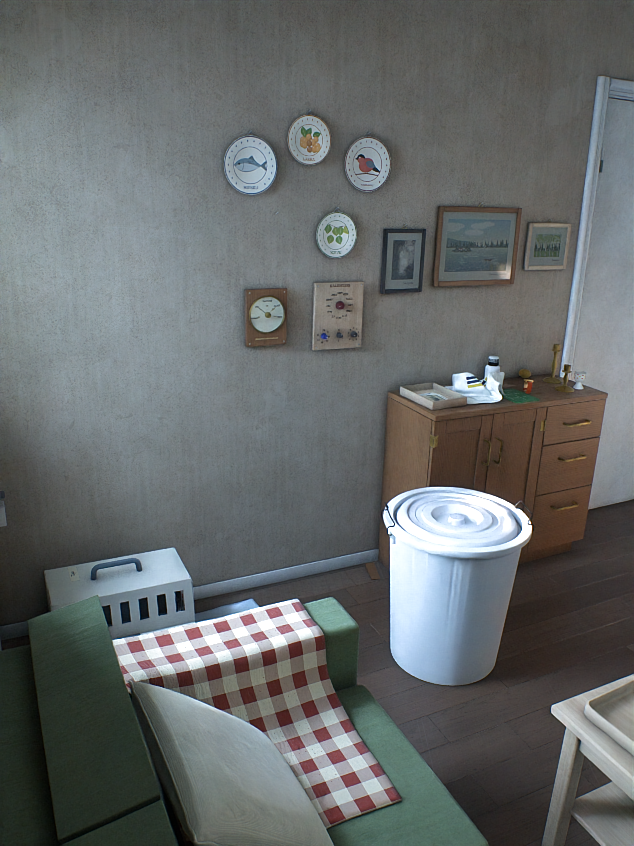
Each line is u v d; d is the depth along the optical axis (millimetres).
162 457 2602
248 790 1156
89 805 916
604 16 2833
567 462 3028
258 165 2417
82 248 2263
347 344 2771
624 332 3436
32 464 2405
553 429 2930
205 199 2383
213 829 1041
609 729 1552
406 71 2545
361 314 2757
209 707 1350
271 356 2666
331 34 2389
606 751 1515
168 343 2481
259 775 1236
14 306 2228
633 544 3386
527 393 2940
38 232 2192
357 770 1462
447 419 2667
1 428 2325
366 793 1405
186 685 1511
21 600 2535
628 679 1749
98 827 895
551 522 3102
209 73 2262
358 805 1376
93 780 954
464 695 2340
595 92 2929
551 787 1970
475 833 1323
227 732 1303
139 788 932
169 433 2585
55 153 2143
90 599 1357
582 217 3088
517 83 2756
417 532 2269
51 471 2441
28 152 2110
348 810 1364
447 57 2596
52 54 2055
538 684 2399
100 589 2354
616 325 3398
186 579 2434
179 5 2160
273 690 1585
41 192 2160
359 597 2895
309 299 2661
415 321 2893
